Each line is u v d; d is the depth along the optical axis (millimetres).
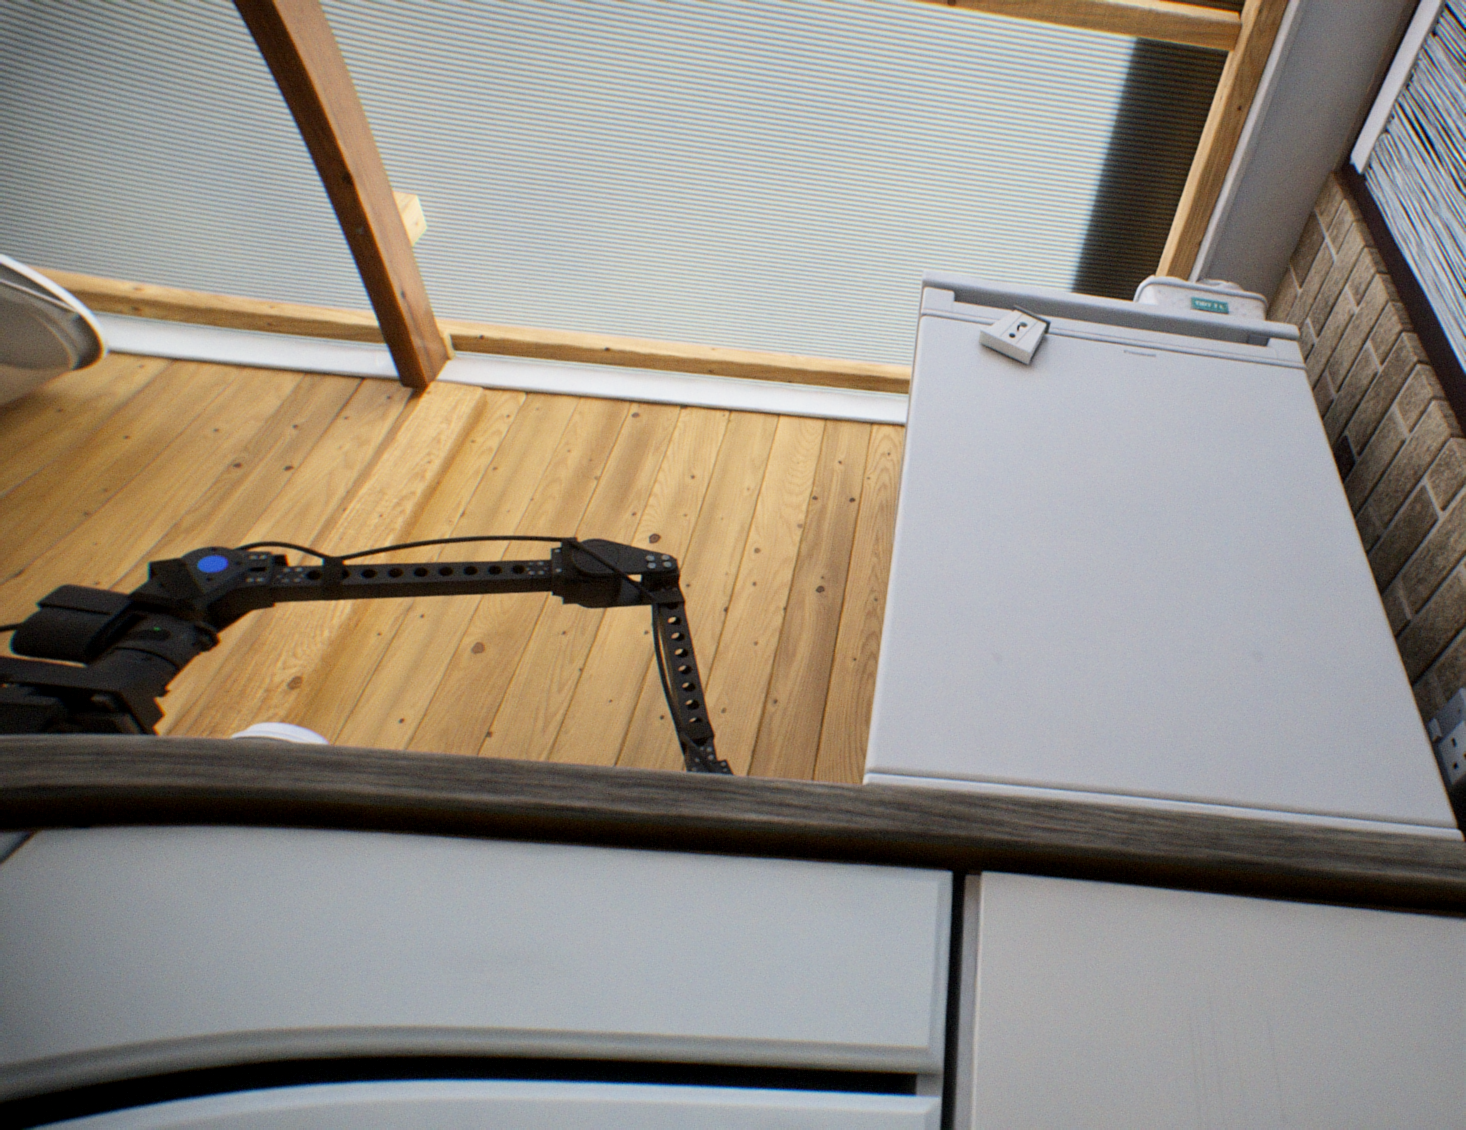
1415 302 1418
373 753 760
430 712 1503
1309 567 1152
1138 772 922
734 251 1948
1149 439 1266
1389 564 1365
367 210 1665
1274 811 922
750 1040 690
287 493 1735
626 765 1497
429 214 1853
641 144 1778
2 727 986
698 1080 814
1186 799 913
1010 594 1044
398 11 1601
